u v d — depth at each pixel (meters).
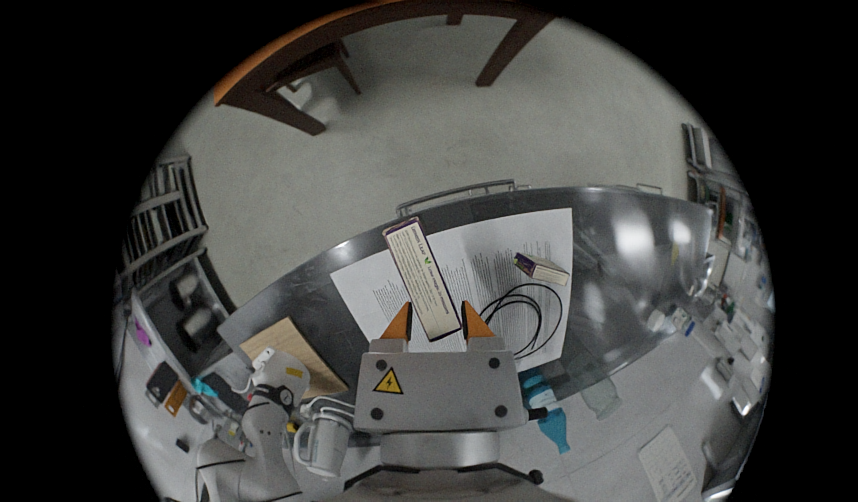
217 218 0.673
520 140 0.777
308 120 0.441
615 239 0.336
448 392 0.092
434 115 0.672
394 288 0.367
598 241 0.340
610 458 0.400
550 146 0.785
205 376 0.505
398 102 0.593
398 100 0.584
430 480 0.064
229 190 0.601
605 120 0.561
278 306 0.349
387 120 0.660
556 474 0.447
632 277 0.405
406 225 0.123
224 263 0.896
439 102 0.618
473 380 0.096
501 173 0.915
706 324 0.469
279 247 0.979
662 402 0.421
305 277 0.325
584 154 0.787
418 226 0.123
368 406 0.087
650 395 0.474
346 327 0.406
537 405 0.520
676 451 0.254
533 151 0.818
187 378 0.504
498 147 0.812
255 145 0.495
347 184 0.859
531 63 0.368
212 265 0.858
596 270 0.385
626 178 0.840
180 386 0.487
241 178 0.595
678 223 0.283
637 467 0.320
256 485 0.168
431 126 0.717
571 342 0.525
